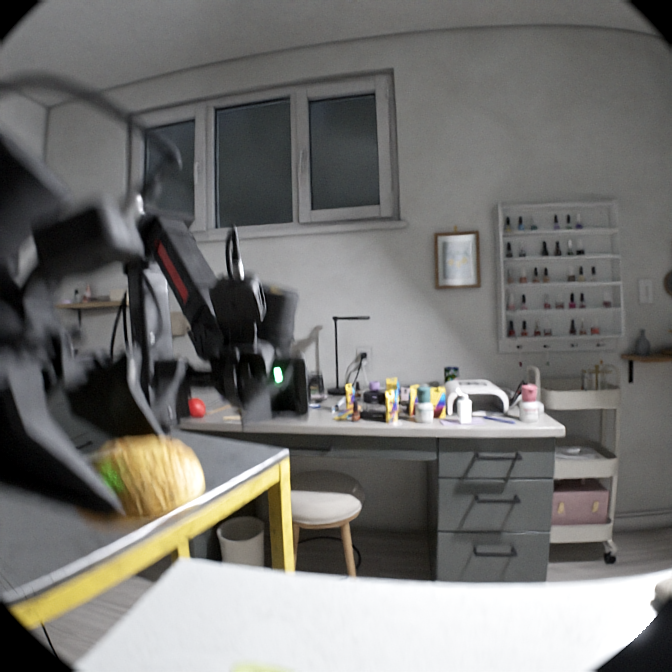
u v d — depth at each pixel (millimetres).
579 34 1676
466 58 1785
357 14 1707
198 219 2078
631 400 1677
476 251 1776
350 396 1432
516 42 1737
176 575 356
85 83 2074
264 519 2015
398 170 1903
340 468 1935
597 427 1708
